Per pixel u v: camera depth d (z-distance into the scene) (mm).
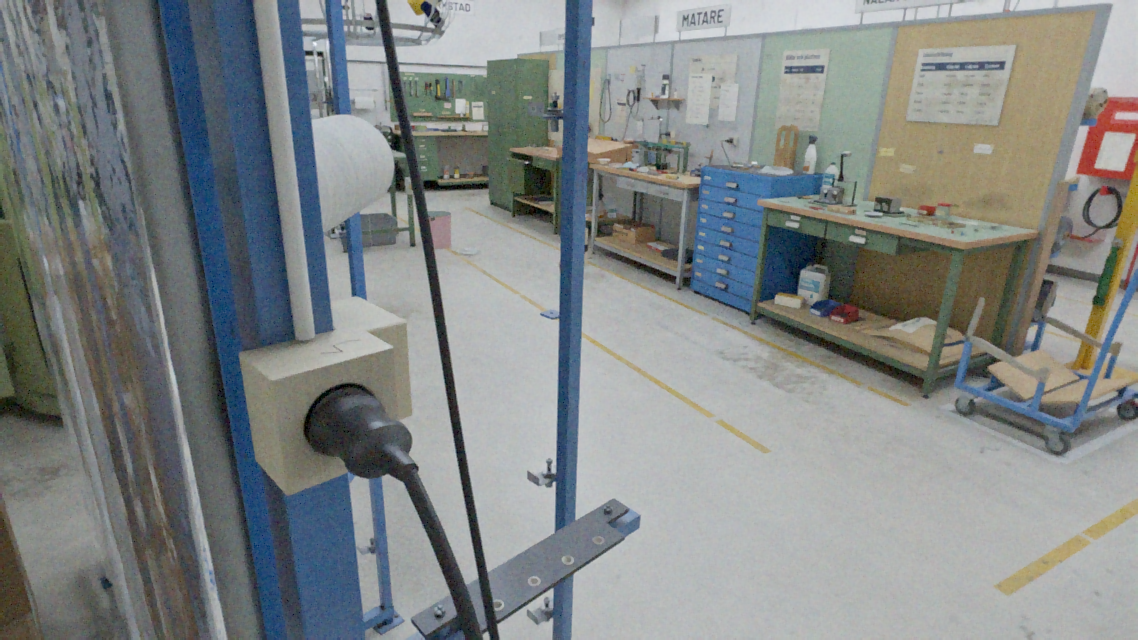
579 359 1049
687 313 4736
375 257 6066
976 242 3182
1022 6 6051
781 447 2951
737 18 9139
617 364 3811
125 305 685
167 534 1503
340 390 329
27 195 1495
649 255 5700
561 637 1224
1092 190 5780
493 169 8672
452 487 2591
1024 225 3535
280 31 308
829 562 2227
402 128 410
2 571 1393
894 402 3423
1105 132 5448
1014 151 3526
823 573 2175
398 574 2120
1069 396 3047
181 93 385
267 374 309
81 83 612
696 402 3365
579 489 2600
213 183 409
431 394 3375
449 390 450
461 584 275
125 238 669
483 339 4139
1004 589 2124
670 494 2583
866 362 3936
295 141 326
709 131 5588
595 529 620
